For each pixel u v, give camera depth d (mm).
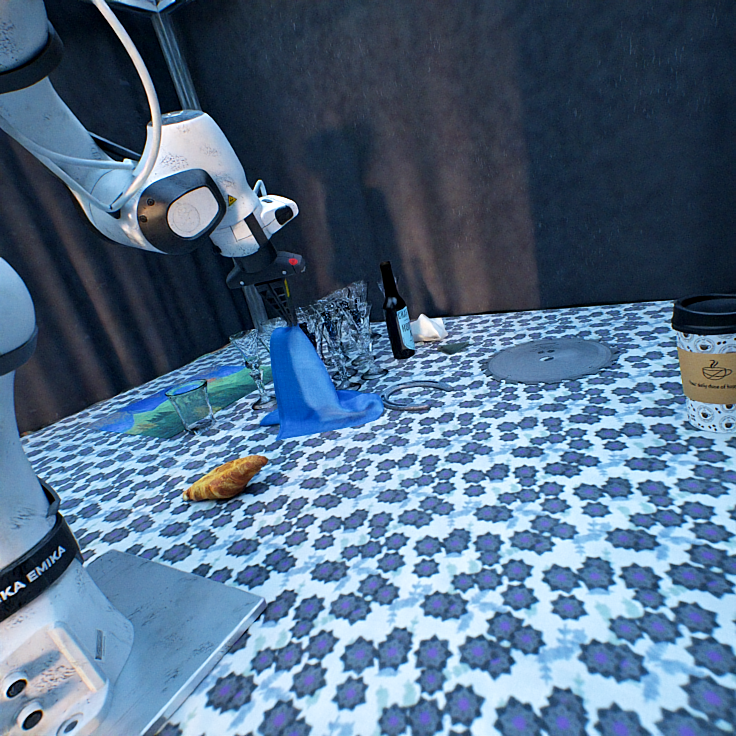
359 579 509
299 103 1431
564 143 1149
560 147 1155
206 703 423
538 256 1255
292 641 458
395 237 1429
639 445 627
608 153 1107
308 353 864
